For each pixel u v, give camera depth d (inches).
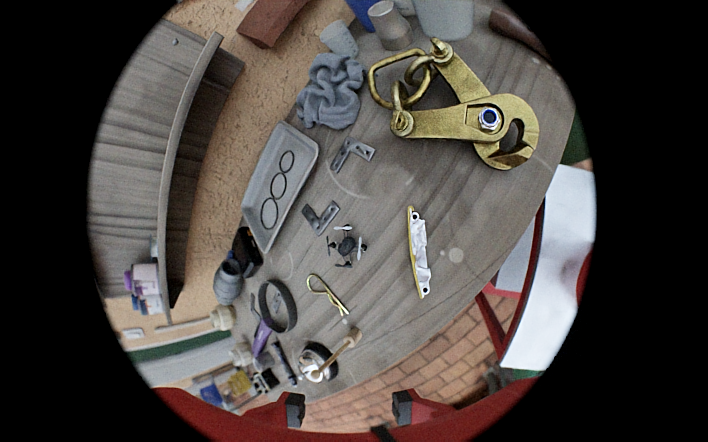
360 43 10.79
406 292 8.07
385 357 8.15
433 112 6.51
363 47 10.60
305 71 12.96
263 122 13.60
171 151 6.20
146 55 3.98
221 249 18.27
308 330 11.41
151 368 22.34
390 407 34.57
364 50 10.53
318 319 10.97
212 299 21.71
